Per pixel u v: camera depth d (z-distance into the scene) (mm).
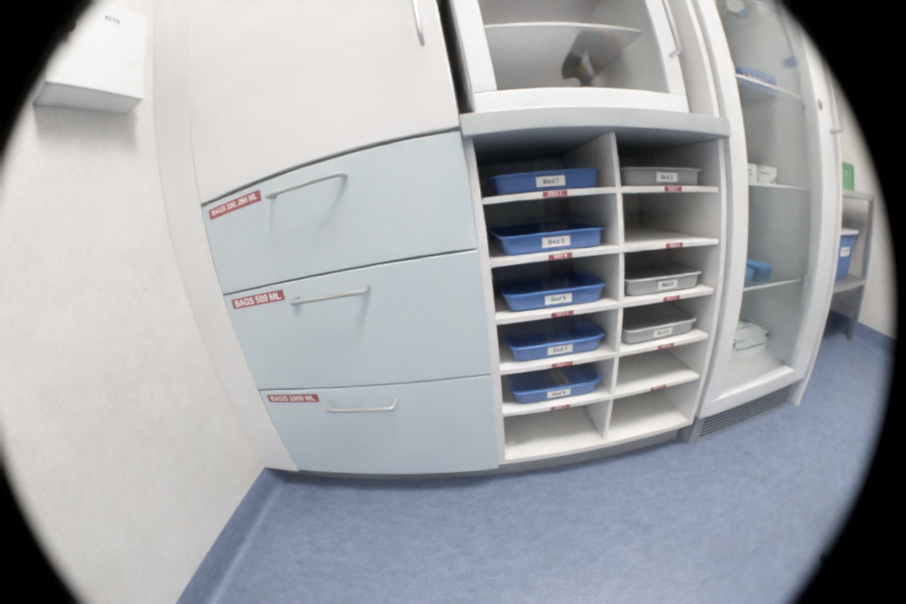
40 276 232
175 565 368
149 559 316
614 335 595
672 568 377
